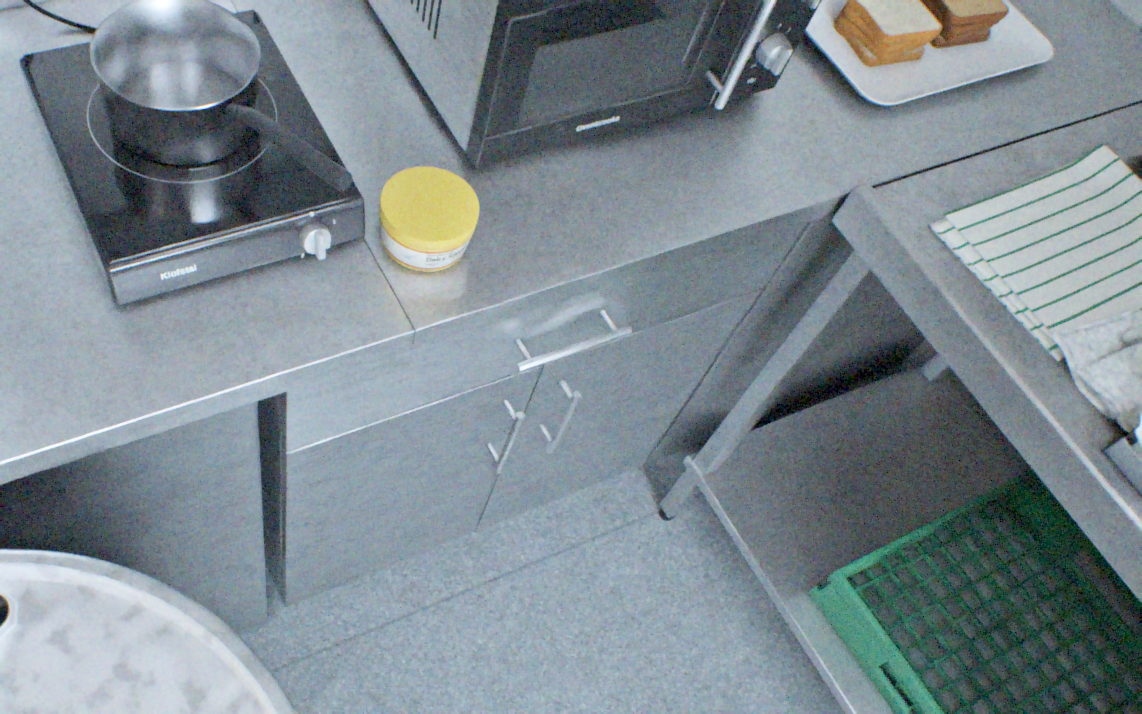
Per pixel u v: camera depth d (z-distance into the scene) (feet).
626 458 6.164
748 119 4.326
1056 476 3.699
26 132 3.788
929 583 5.951
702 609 6.498
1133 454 3.586
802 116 4.379
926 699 5.247
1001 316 3.953
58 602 3.201
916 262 3.955
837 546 5.996
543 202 3.943
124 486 3.794
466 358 4.071
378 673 6.030
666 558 6.644
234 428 3.789
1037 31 4.789
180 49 3.704
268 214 3.466
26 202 3.628
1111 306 4.027
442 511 5.505
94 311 3.439
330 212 3.542
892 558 6.003
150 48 3.658
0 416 3.204
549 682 6.135
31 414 3.221
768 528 5.996
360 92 4.112
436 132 4.056
